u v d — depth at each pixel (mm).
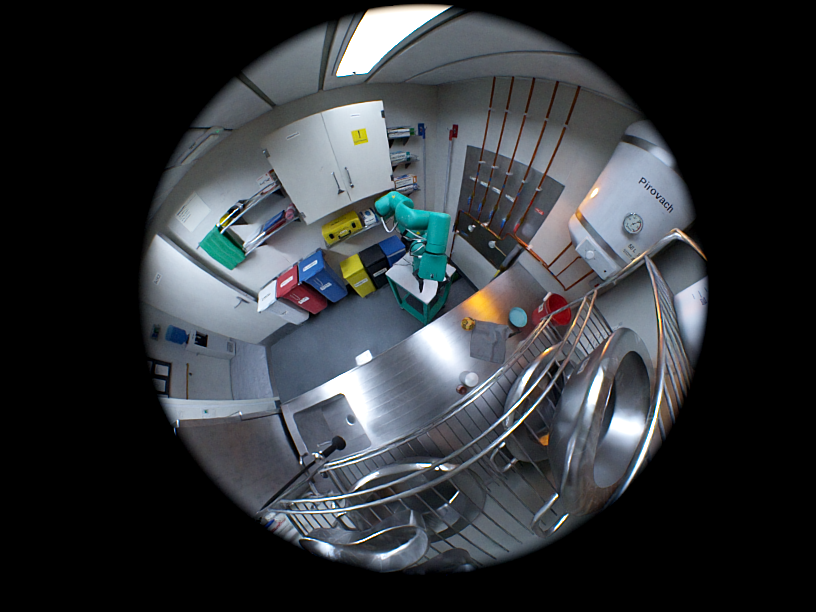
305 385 1316
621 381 105
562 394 133
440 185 1388
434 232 428
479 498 102
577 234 370
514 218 900
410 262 1161
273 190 510
